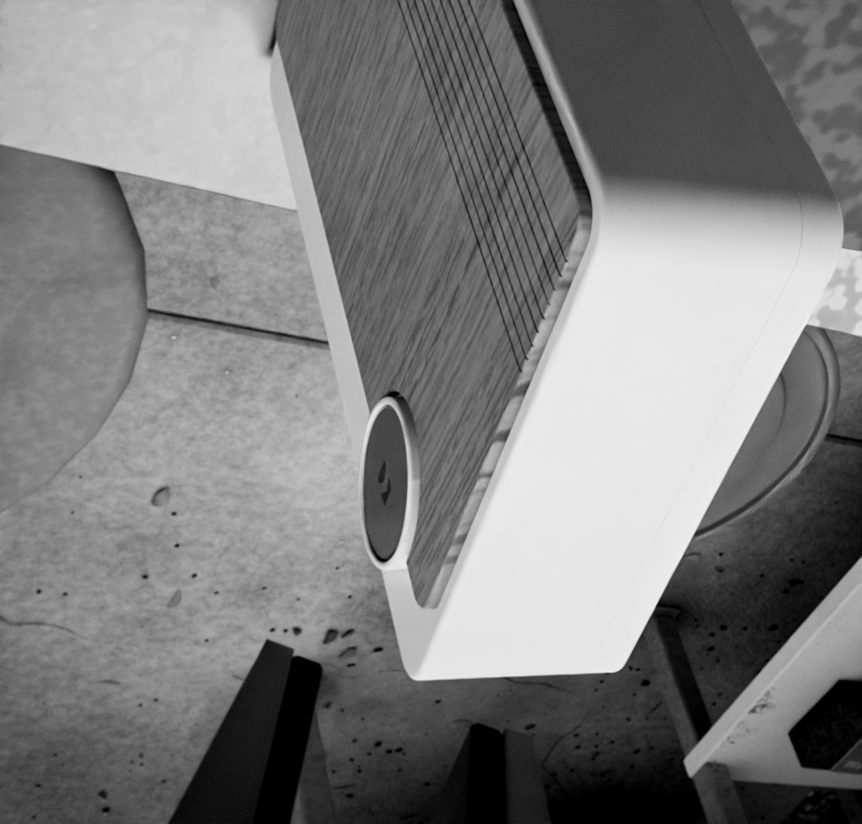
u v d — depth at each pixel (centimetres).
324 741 208.2
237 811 8.9
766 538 203.0
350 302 25.3
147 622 184.5
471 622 21.9
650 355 19.3
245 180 32.7
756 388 20.1
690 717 197.0
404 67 23.5
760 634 216.7
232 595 185.1
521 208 19.5
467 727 213.6
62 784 200.2
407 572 23.0
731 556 203.7
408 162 23.2
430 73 22.5
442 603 21.7
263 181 32.8
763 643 218.3
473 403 20.6
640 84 19.5
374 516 23.6
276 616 189.4
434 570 21.6
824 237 18.9
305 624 191.7
